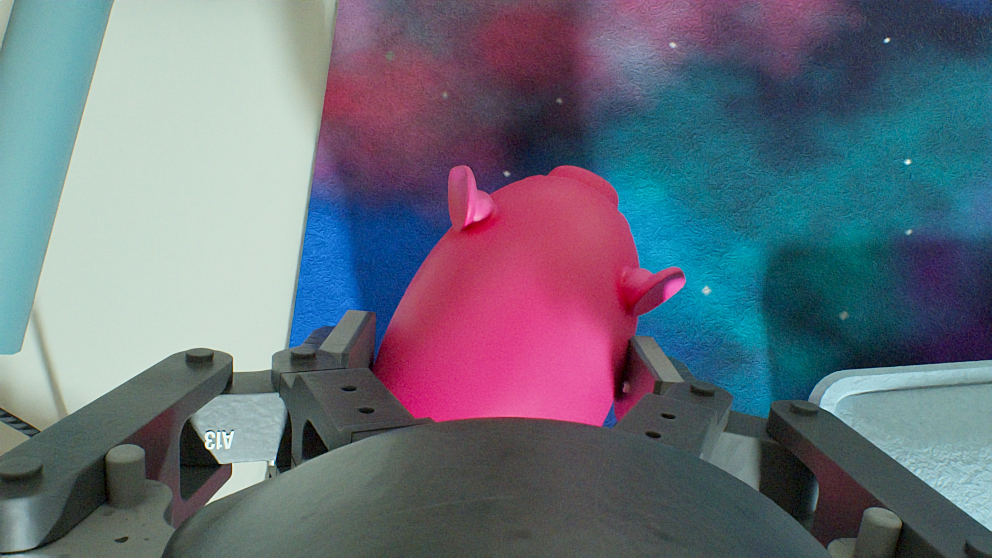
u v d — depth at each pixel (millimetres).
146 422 109
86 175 233
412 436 58
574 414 168
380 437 60
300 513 51
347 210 230
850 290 231
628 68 241
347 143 234
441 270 176
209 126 236
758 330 228
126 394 118
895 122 241
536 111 237
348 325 170
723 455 140
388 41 240
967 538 94
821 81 242
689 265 231
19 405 221
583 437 57
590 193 186
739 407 224
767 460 137
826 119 240
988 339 230
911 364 228
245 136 236
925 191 237
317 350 148
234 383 140
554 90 239
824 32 245
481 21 242
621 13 244
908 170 238
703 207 234
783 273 231
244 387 139
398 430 60
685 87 240
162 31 241
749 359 226
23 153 180
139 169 233
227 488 219
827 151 238
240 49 241
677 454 59
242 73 240
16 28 179
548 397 164
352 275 227
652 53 242
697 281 230
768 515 56
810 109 240
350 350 153
